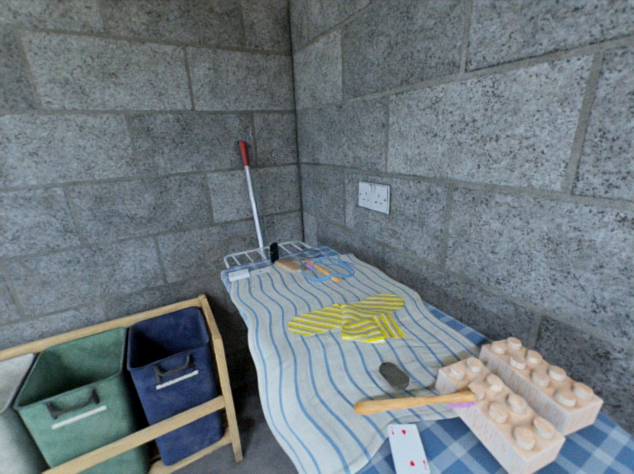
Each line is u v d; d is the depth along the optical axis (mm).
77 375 1095
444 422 392
